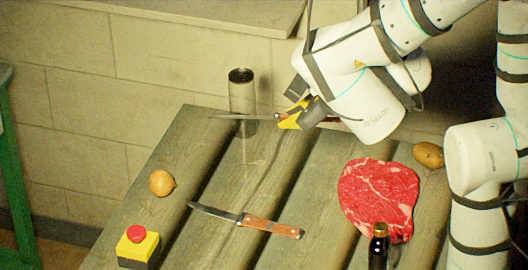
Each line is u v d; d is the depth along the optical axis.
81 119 3.600
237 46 3.260
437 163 2.785
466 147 2.213
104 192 3.748
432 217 2.691
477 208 2.279
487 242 2.328
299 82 2.389
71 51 3.458
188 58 3.337
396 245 2.627
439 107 3.165
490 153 2.216
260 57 3.257
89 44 3.421
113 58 3.423
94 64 3.458
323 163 2.849
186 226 2.697
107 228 2.700
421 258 2.593
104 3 3.112
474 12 2.967
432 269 2.566
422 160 2.801
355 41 2.141
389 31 2.111
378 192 2.737
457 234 2.356
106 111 3.549
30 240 3.533
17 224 3.492
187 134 2.950
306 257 2.609
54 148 3.707
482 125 2.246
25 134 3.713
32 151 3.746
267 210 2.729
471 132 2.231
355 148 2.887
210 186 2.799
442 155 2.792
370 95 2.199
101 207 3.792
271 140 2.921
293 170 2.833
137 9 3.087
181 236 2.673
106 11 3.122
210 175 2.829
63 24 3.409
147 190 2.796
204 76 3.356
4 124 3.271
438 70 3.100
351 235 2.657
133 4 3.103
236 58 3.284
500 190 2.268
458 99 3.131
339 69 2.168
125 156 3.630
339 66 2.164
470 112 3.143
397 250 2.615
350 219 2.685
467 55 3.045
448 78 3.104
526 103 2.185
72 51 3.456
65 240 3.932
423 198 2.741
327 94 2.195
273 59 3.247
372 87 2.202
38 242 3.946
